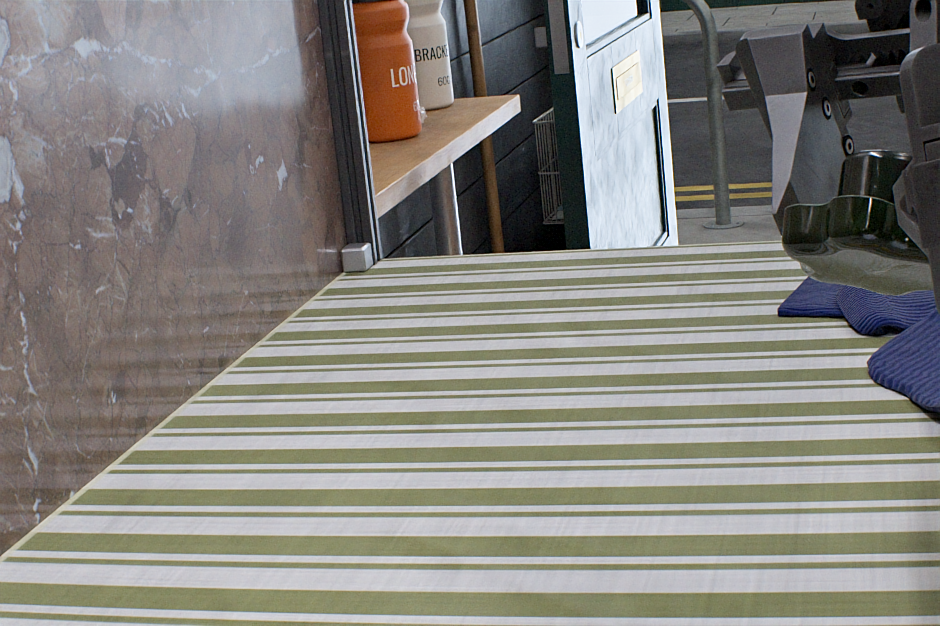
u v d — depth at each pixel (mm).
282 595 619
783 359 844
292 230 1055
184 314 885
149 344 841
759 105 567
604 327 940
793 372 820
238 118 971
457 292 1059
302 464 764
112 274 802
